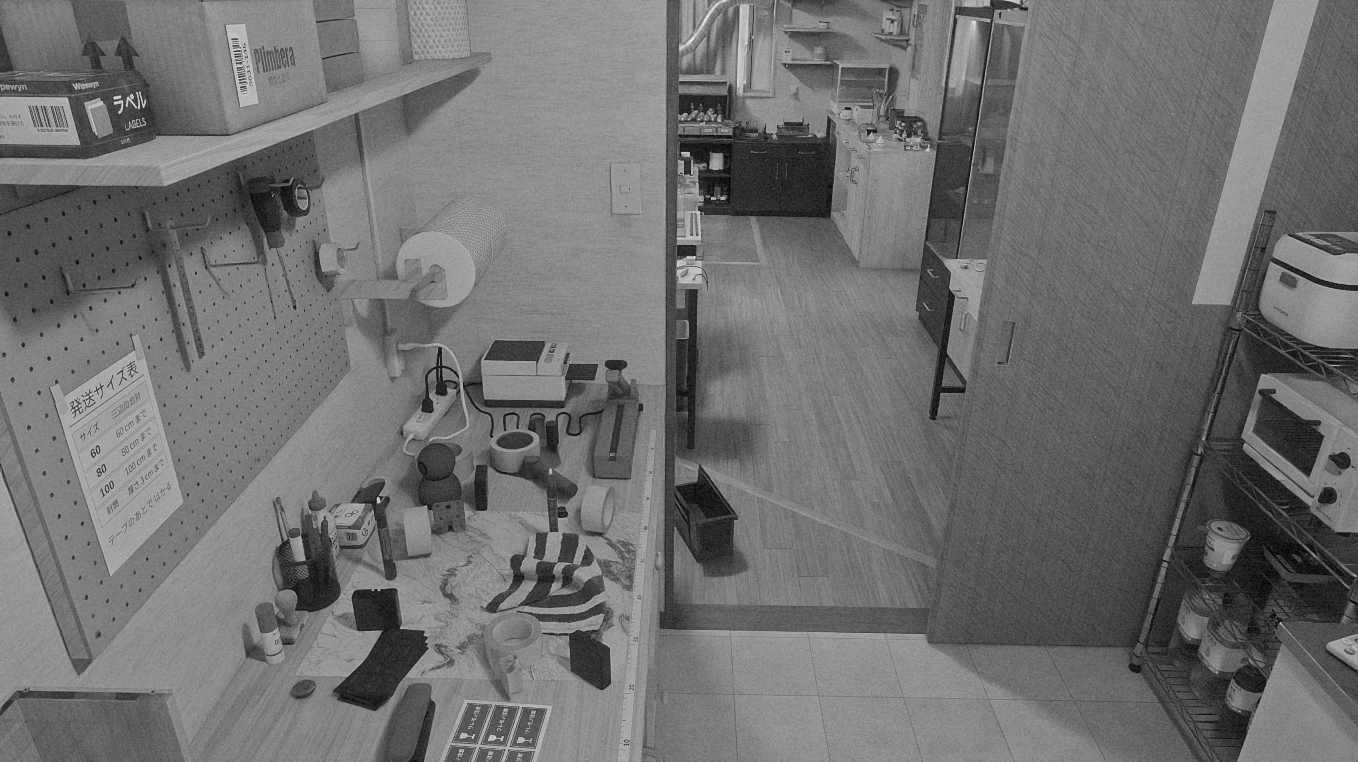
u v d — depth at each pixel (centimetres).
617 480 175.9
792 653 247.9
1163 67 185.5
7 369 79.6
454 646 131.4
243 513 127.9
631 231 207.6
